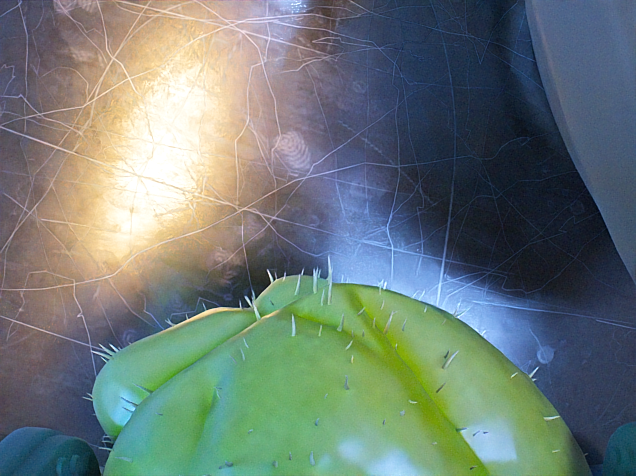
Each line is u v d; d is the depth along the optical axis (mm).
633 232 100
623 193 97
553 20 101
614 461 80
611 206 102
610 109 93
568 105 104
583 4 92
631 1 82
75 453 73
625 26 84
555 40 102
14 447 66
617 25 86
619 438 80
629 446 77
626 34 85
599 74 93
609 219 105
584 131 102
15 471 61
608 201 103
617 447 81
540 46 145
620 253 107
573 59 98
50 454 66
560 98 106
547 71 145
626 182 95
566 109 105
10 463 62
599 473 182
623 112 90
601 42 90
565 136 147
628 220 99
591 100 97
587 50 94
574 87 100
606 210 104
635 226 98
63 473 67
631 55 85
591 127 99
